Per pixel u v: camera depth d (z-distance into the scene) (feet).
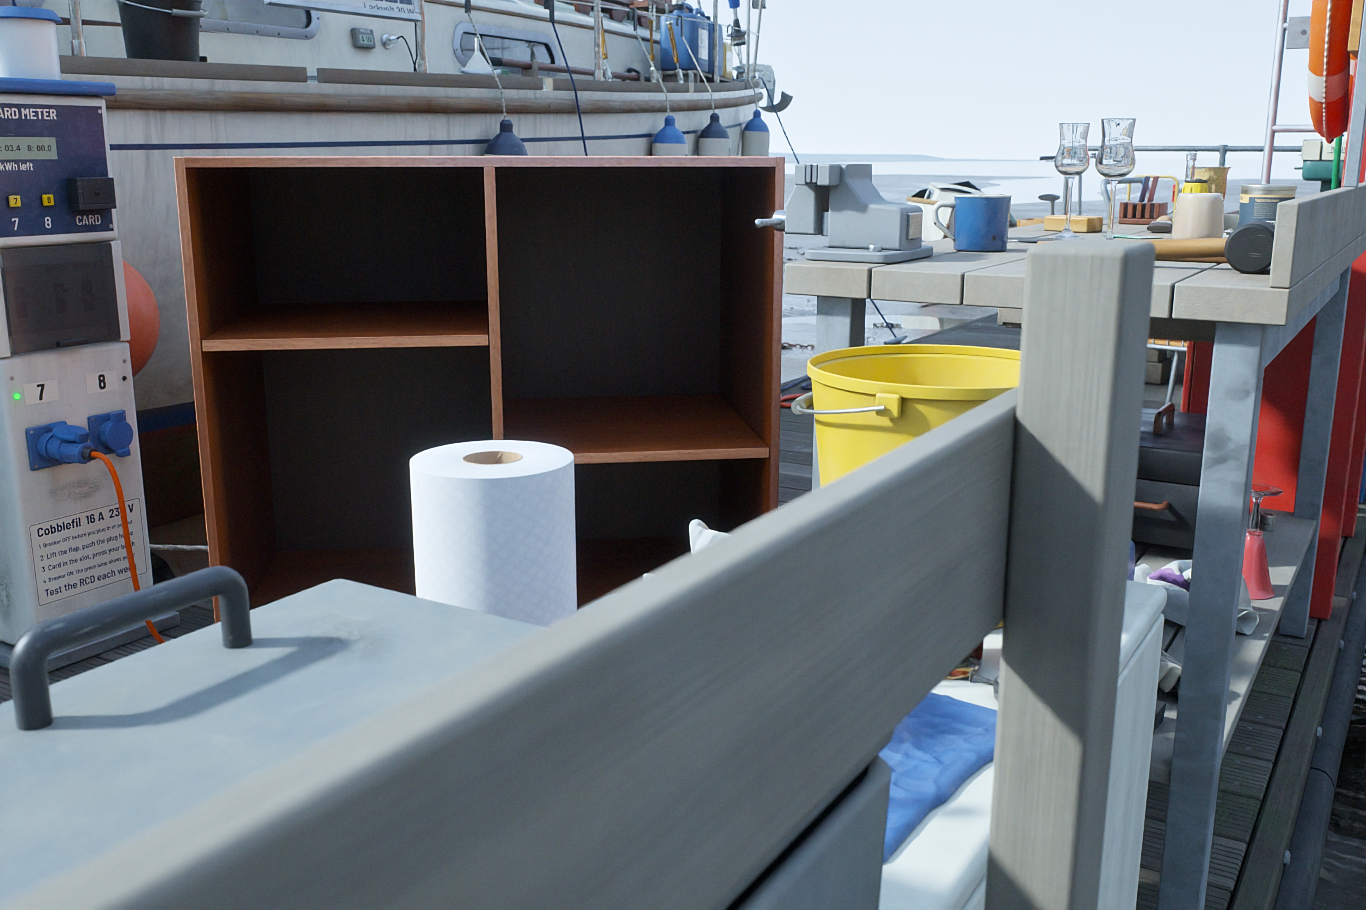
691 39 19.115
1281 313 4.406
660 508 9.189
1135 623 4.158
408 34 14.538
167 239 10.490
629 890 1.012
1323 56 8.630
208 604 9.336
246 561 7.795
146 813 1.703
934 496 1.531
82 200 7.879
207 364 6.926
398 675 2.159
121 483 8.484
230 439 7.451
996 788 1.911
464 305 8.347
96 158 8.036
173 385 11.323
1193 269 5.147
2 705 2.035
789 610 1.210
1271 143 10.964
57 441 7.839
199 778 1.799
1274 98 10.886
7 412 7.746
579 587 8.137
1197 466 7.394
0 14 7.553
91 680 2.134
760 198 7.424
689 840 1.091
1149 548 7.875
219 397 7.196
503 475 3.001
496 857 0.852
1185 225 5.938
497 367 7.031
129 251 10.247
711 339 8.955
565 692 0.900
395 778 0.755
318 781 0.720
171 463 12.185
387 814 0.753
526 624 2.395
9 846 1.619
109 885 0.616
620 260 8.734
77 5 9.681
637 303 8.820
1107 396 1.708
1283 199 6.931
